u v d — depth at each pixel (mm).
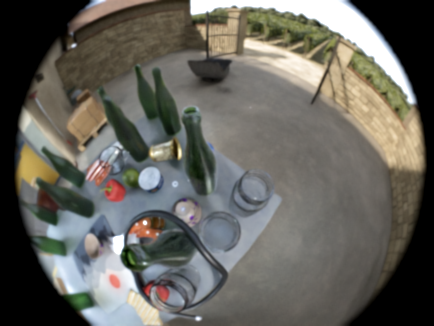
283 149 1496
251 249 953
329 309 422
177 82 2332
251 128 1648
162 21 2703
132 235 313
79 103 1731
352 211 1055
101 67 2375
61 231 254
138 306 194
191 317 208
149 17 2201
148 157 498
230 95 2048
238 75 2550
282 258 893
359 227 925
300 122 1795
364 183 1253
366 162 1475
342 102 2353
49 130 689
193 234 234
